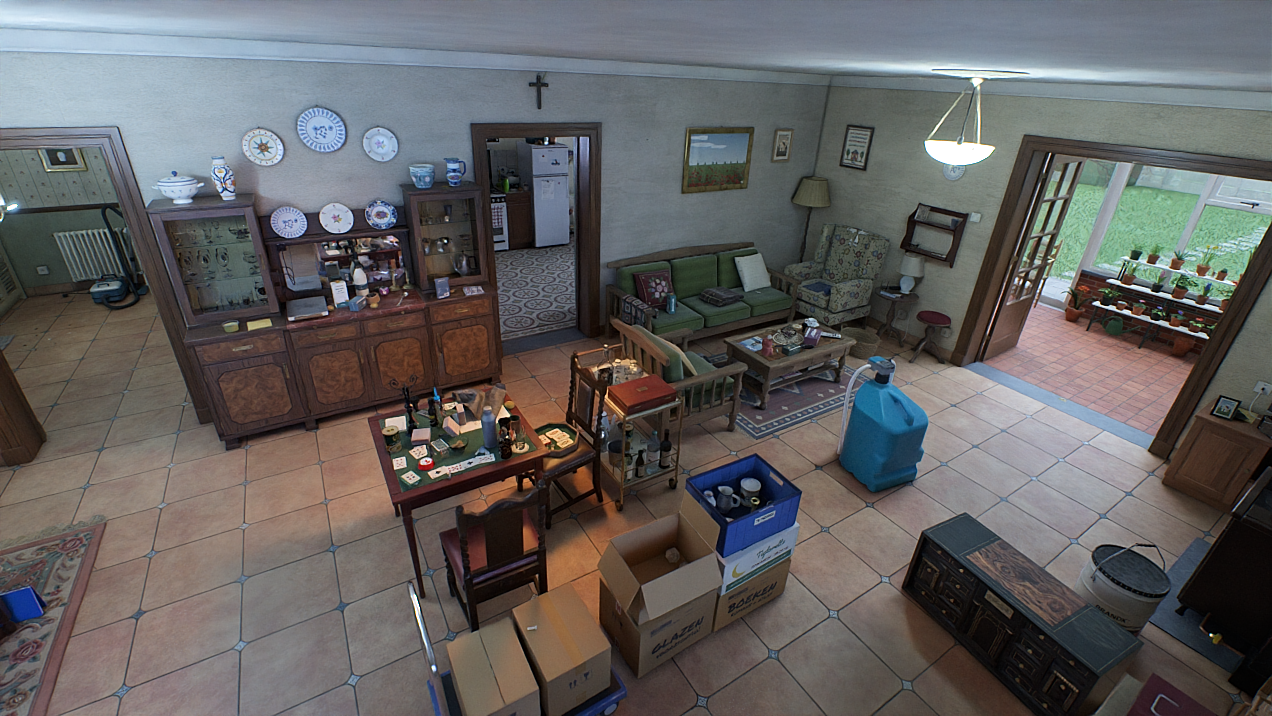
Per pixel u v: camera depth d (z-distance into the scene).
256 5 1.364
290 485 3.630
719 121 5.683
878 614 2.931
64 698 2.348
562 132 4.822
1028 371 5.602
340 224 4.134
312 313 3.881
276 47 3.524
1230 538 2.731
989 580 2.618
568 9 1.194
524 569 2.584
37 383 4.596
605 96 4.919
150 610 2.755
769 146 6.179
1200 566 2.868
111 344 5.278
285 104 3.719
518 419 3.070
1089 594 2.832
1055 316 7.051
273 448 3.969
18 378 4.652
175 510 3.377
